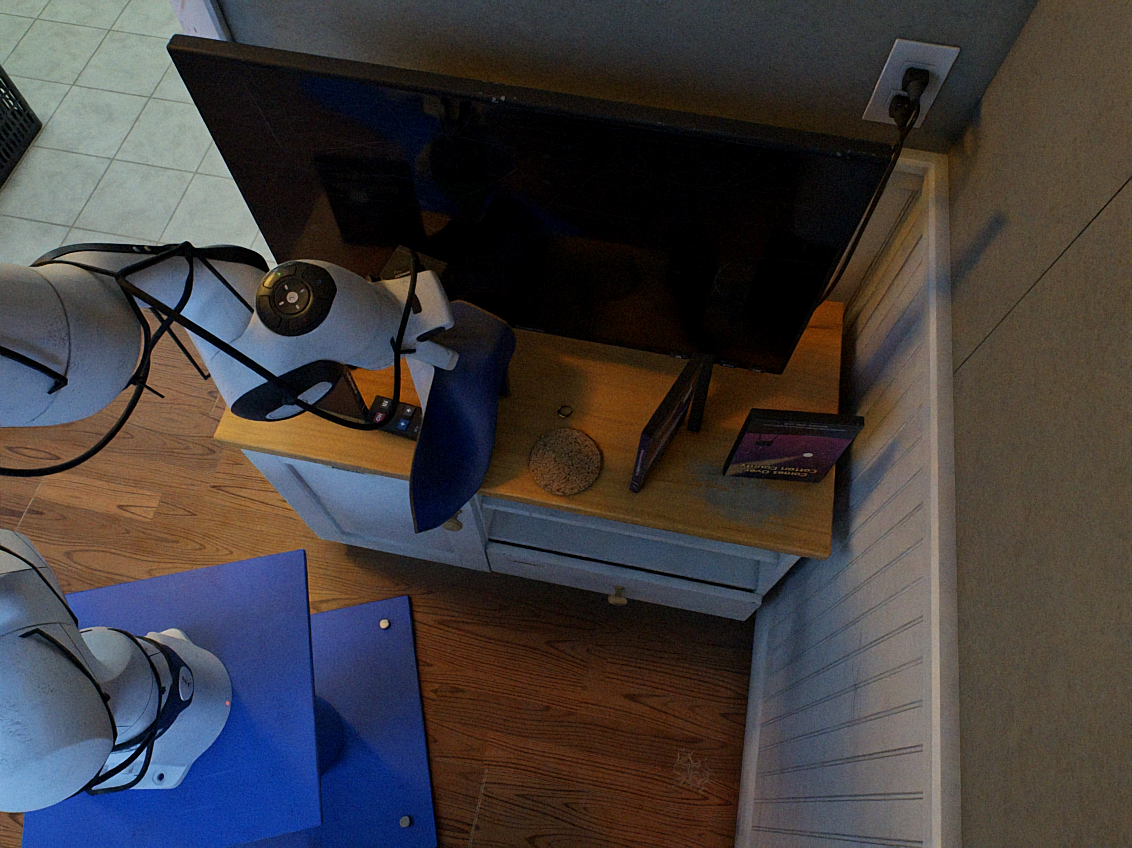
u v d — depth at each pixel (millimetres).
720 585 1437
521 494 1106
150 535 1662
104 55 2292
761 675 1481
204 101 864
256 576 1070
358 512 1374
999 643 662
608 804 1454
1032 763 583
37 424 551
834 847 944
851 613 1040
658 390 1183
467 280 1071
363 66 798
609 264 980
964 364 838
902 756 799
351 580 1628
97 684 690
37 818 937
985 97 915
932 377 866
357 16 995
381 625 1567
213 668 993
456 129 828
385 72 795
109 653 786
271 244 1085
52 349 517
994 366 766
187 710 915
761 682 1475
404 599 1601
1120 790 486
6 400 504
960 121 961
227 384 751
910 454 931
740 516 1097
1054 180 713
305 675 1015
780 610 1442
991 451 740
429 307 844
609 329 1110
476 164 869
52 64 2272
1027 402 689
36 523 1669
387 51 1035
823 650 1134
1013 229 779
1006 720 629
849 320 1326
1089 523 568
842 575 1109
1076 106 697
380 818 1425
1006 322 757
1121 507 535
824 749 1048
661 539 1274
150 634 952
